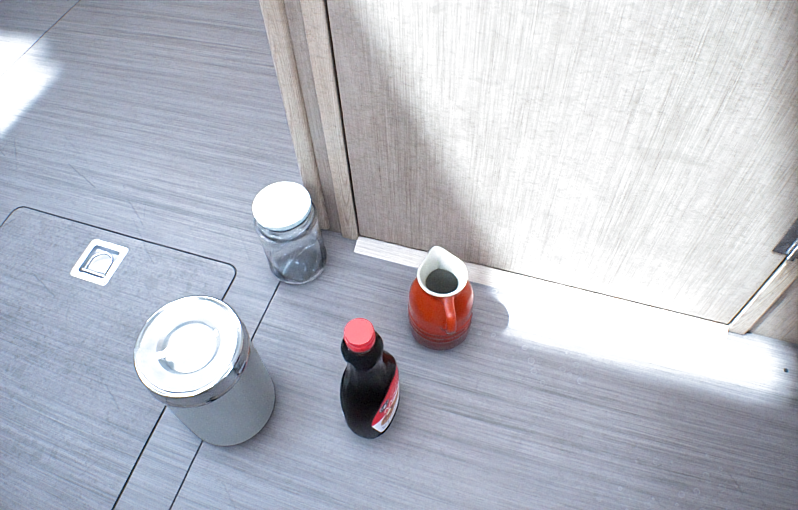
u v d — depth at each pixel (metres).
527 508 0.721
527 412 0.794
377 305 0.900
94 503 0.737
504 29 0.576
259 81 1.222
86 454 0.776
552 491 0.731
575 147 0.669
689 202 0.677
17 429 0.797
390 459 0.764
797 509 0.695
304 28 0.660
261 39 1.310
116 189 1.061
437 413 0.798
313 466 0.762
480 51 0.606
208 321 0.679
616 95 0.594
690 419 0.776
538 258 0.858
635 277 0.822
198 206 1.028
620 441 0.764
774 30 0.482
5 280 0.951
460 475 0.748
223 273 0.944
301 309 0.900
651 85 0.571
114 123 1.168
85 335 0.885
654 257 0.775
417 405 0.806
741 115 0.562
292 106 0.762
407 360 0.845
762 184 0.619
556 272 0.872
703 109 0.572
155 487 0.749
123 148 1.123
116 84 1.243
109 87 1.238
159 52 1.303
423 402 0.808
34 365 0.857
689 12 0.498
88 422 0.803
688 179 0.650
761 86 0.529
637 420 0.779
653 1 0.502
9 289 0.940
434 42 0.615
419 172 0.790
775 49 0.495
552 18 0.549
